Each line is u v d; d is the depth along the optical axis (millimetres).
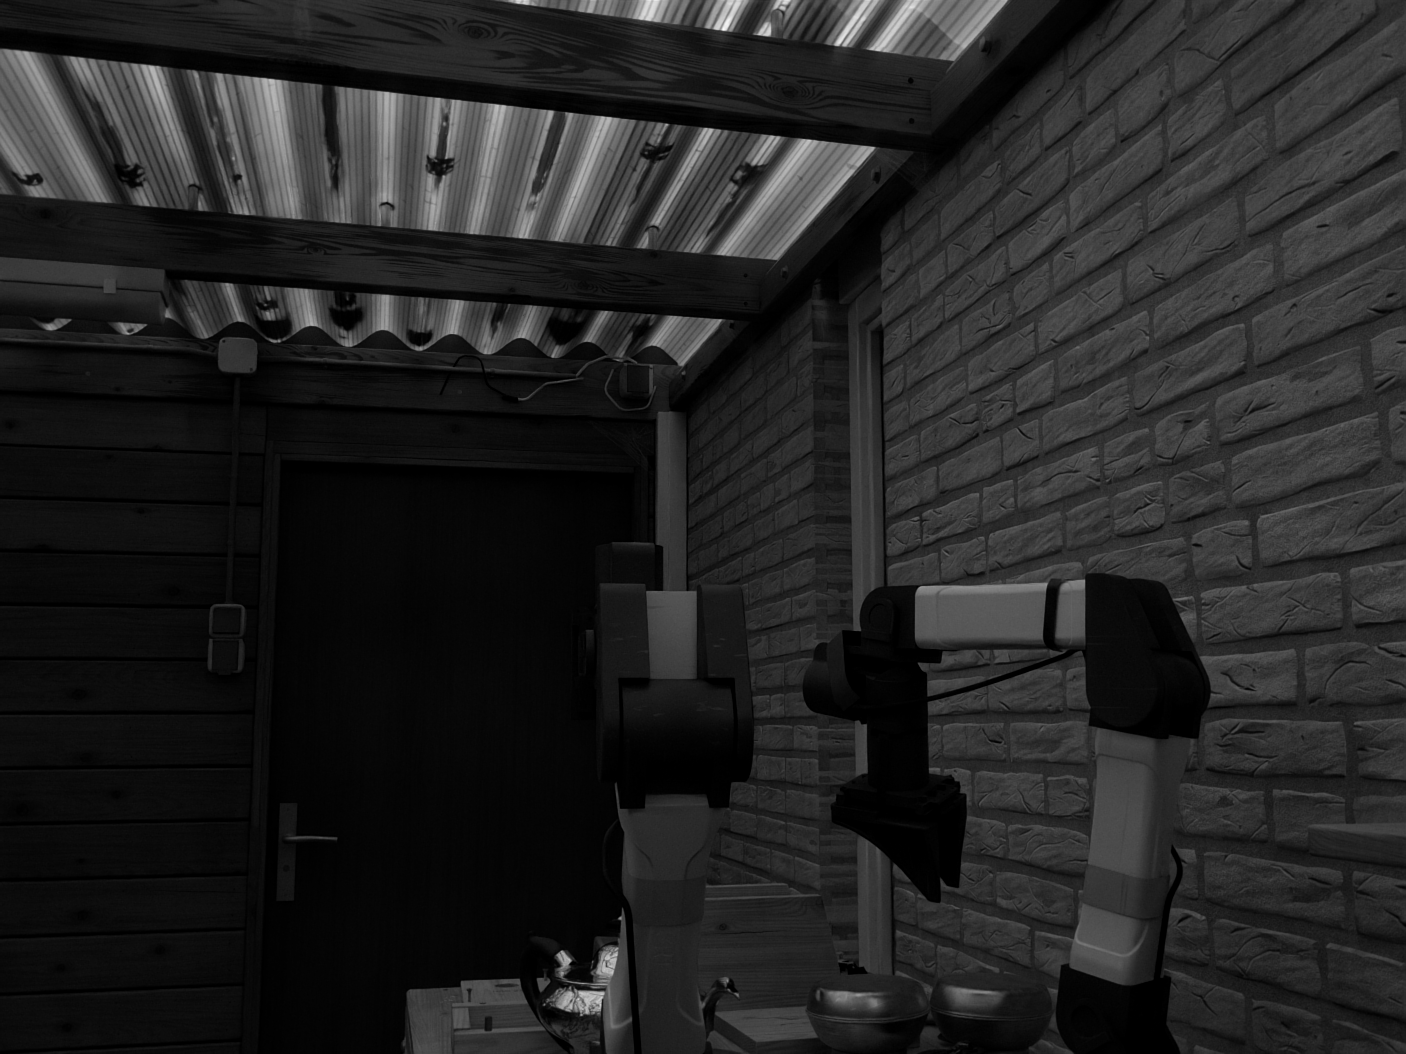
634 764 844
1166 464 1487
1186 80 1464
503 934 3624
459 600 3710
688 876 885
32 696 3410
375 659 3642
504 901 3635
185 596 3520
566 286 2840
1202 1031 1396
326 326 3622
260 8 1797
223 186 2582
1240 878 1339
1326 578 1226
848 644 1384
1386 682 1152
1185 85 1466
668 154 2441
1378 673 1162
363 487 3692
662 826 867
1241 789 1344
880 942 2536
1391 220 1162
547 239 2980
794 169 2612
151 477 3539
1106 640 1139
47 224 2598
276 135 2462
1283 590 1285
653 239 2925
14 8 1717
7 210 2583
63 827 3388
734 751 859
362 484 3693
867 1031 1429
